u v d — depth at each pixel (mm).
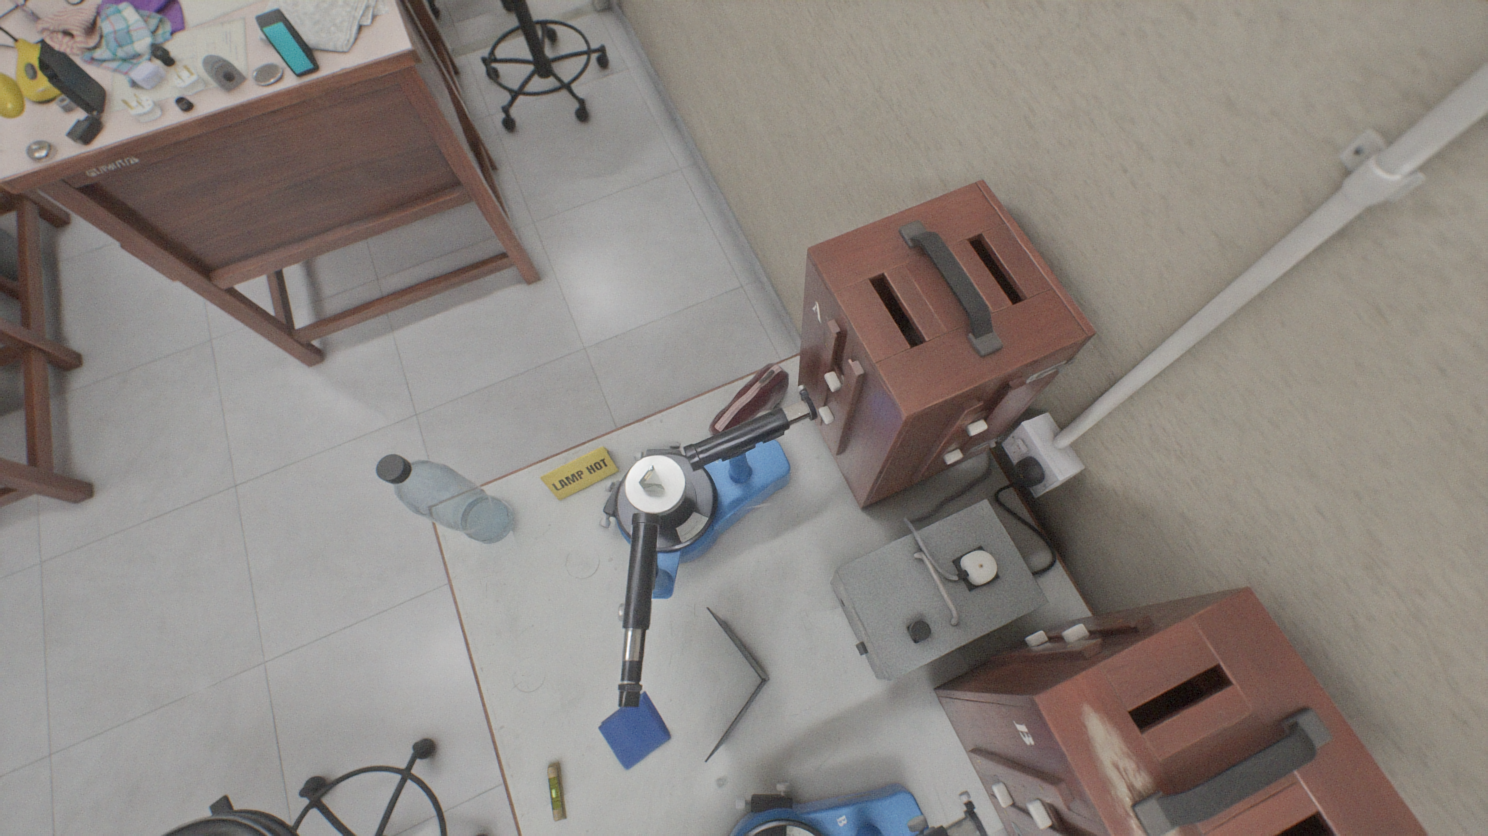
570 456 1047
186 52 1398
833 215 1346
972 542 848
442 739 1713
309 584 1867
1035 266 701
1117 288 679
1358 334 474
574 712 910
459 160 1692
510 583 976
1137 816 510
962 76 774
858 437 838
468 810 1653
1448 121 362
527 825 862
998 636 934
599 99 2515
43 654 1813
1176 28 507
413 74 1456
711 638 942
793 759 883
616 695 917
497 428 2029
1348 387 496
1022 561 837
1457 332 417
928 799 862
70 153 1302
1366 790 518
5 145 1314
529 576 980
